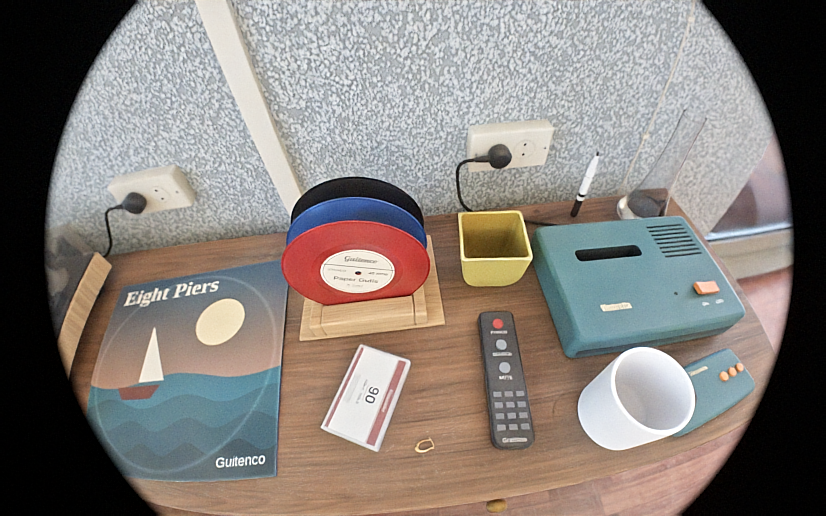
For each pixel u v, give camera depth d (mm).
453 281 485
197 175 524
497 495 311
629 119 523
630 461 317
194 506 305
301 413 375
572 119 517
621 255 458
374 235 335
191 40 367
